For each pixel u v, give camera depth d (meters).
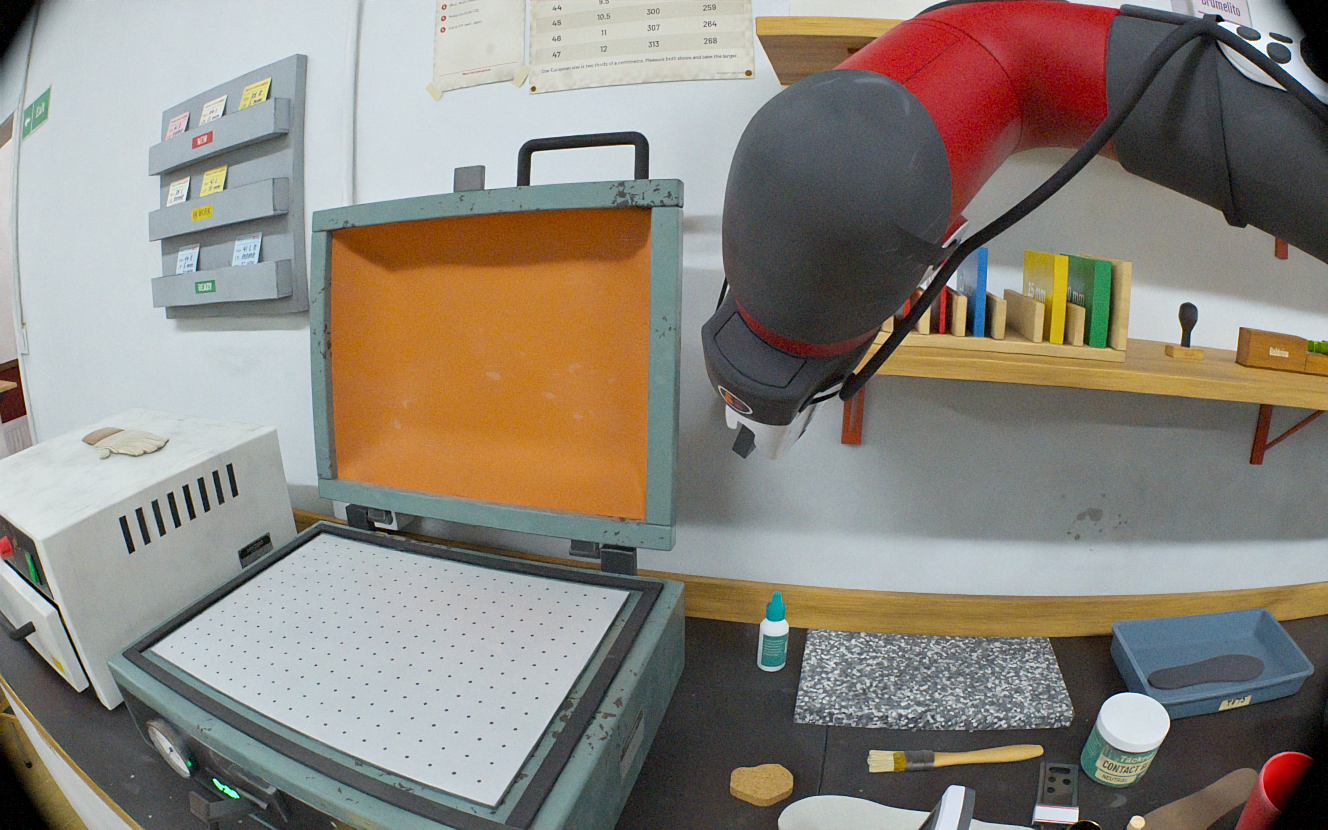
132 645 0.527
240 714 0.463
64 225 1.208
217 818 0.360
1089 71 0.217
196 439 0.849
